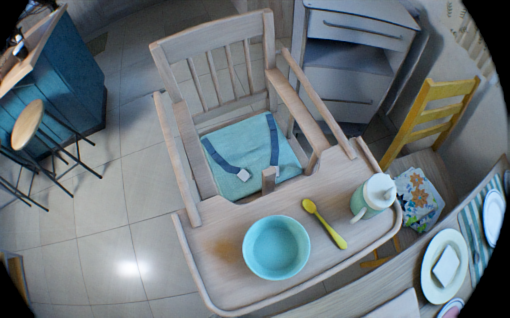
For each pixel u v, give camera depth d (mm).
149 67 1800
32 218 1268
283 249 439
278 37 1819
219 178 712
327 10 617
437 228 428
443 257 379
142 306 1030
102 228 1237
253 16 518
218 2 2208
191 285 1087
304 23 704
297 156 750
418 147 1147
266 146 747
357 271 1054
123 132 1528
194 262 437
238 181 704
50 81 979
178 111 625
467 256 360
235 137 768
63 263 1125
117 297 1047
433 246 398
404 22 598
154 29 2074
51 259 1131
